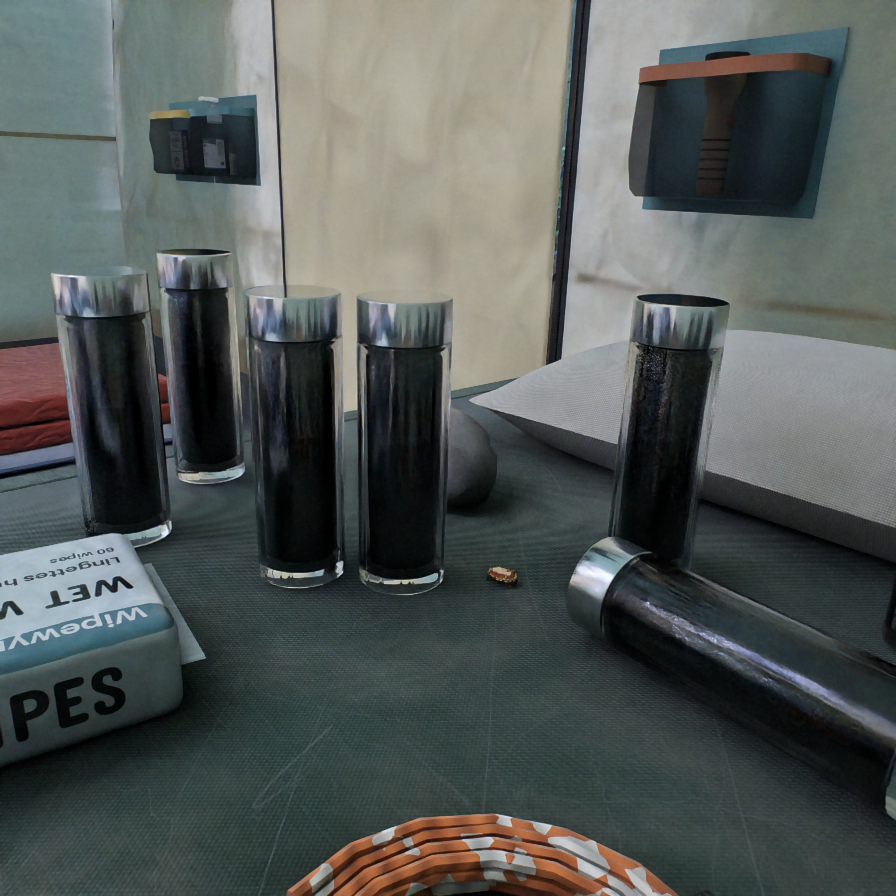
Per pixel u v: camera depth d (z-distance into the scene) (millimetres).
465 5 1198
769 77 820
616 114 1056
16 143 2208
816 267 894
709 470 501
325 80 1504
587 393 578
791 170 849
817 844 267
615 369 580
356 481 564
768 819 277
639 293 1080
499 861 239
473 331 1324
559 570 450
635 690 346
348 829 268
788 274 918
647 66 1006
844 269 874
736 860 259
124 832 265
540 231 1172
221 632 380
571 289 1171
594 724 322
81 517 490
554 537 491
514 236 1224
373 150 1438
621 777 294
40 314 2403
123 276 408
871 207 839
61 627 297
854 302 874
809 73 819
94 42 2240
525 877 238
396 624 390
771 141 832
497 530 498
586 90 1082
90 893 243
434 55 1291
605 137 1076
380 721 323
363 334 378
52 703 287
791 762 305
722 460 498
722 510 538
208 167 1803
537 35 1113
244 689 339
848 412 470
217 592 415
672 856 261
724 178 878
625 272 1087
